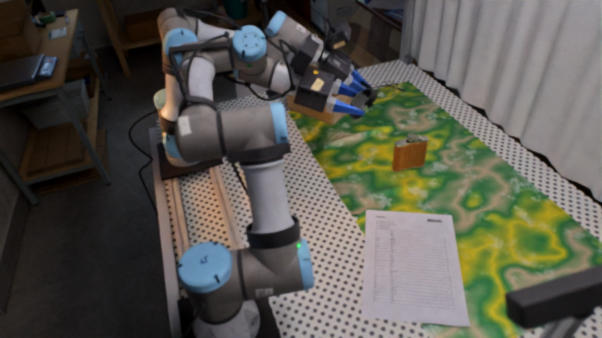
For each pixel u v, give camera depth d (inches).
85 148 94.49
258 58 29.53
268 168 24.62
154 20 135.06
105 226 85.63
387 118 52.13
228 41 29.48
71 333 67.29
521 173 42.51
